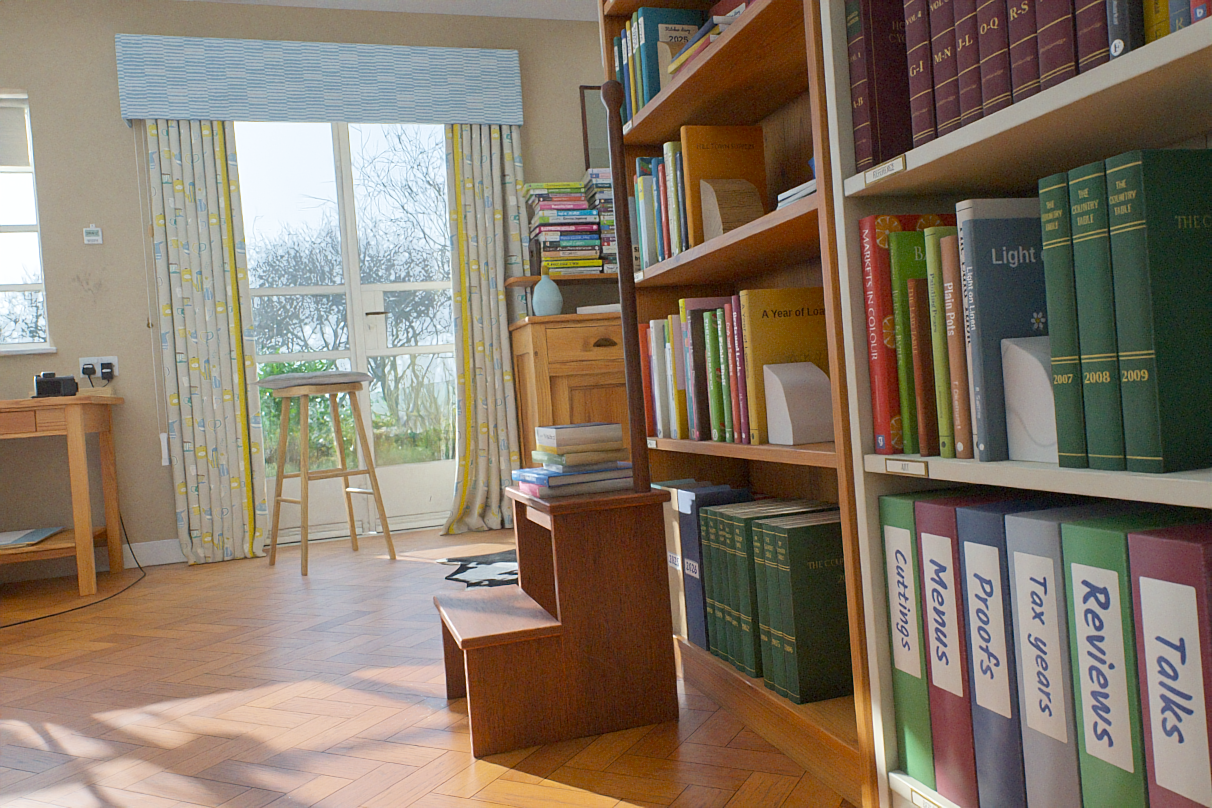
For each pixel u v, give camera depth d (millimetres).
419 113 4335
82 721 1984
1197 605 789
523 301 4507
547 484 1711
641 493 1684
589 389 4192
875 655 1229
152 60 4013
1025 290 1037
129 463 4090
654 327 1984
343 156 4526
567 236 4341
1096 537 884
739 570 1666
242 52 4117
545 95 4657
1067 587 924
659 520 1707
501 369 4440
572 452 1746
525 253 4516
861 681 1268
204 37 4078
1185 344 830
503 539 4066
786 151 1903
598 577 1671
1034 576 965
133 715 1996
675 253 1864
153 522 4114
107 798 1562
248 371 4126
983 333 1020
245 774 1614
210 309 4074
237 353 4107
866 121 1192
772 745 1560
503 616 1719
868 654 1245
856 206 1228
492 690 1613
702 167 1783
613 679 1677
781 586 1519
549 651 1643
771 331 1576
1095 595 891
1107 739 892
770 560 1545
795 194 1382
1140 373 830
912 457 1138
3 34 3979
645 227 1983
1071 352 899
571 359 4120
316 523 4468
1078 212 880
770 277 2008
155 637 2710
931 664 1144
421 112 4338
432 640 2422
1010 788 1026
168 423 4137
